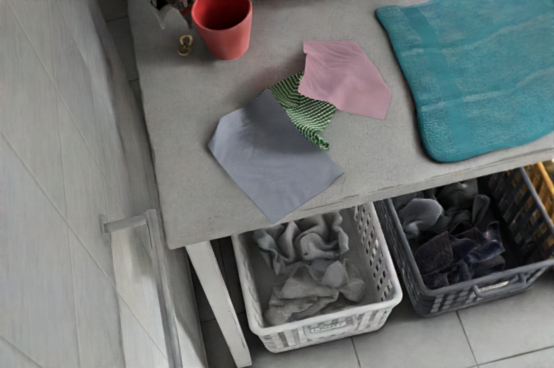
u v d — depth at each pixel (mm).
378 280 1875
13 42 724
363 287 1929
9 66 689
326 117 1201
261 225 1135
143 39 1330
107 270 917
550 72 1213
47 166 742
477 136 1155
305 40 1298
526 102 1180
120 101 1417
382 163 1152
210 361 1909
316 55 1268
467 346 1875
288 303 1900
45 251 663
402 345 1890
